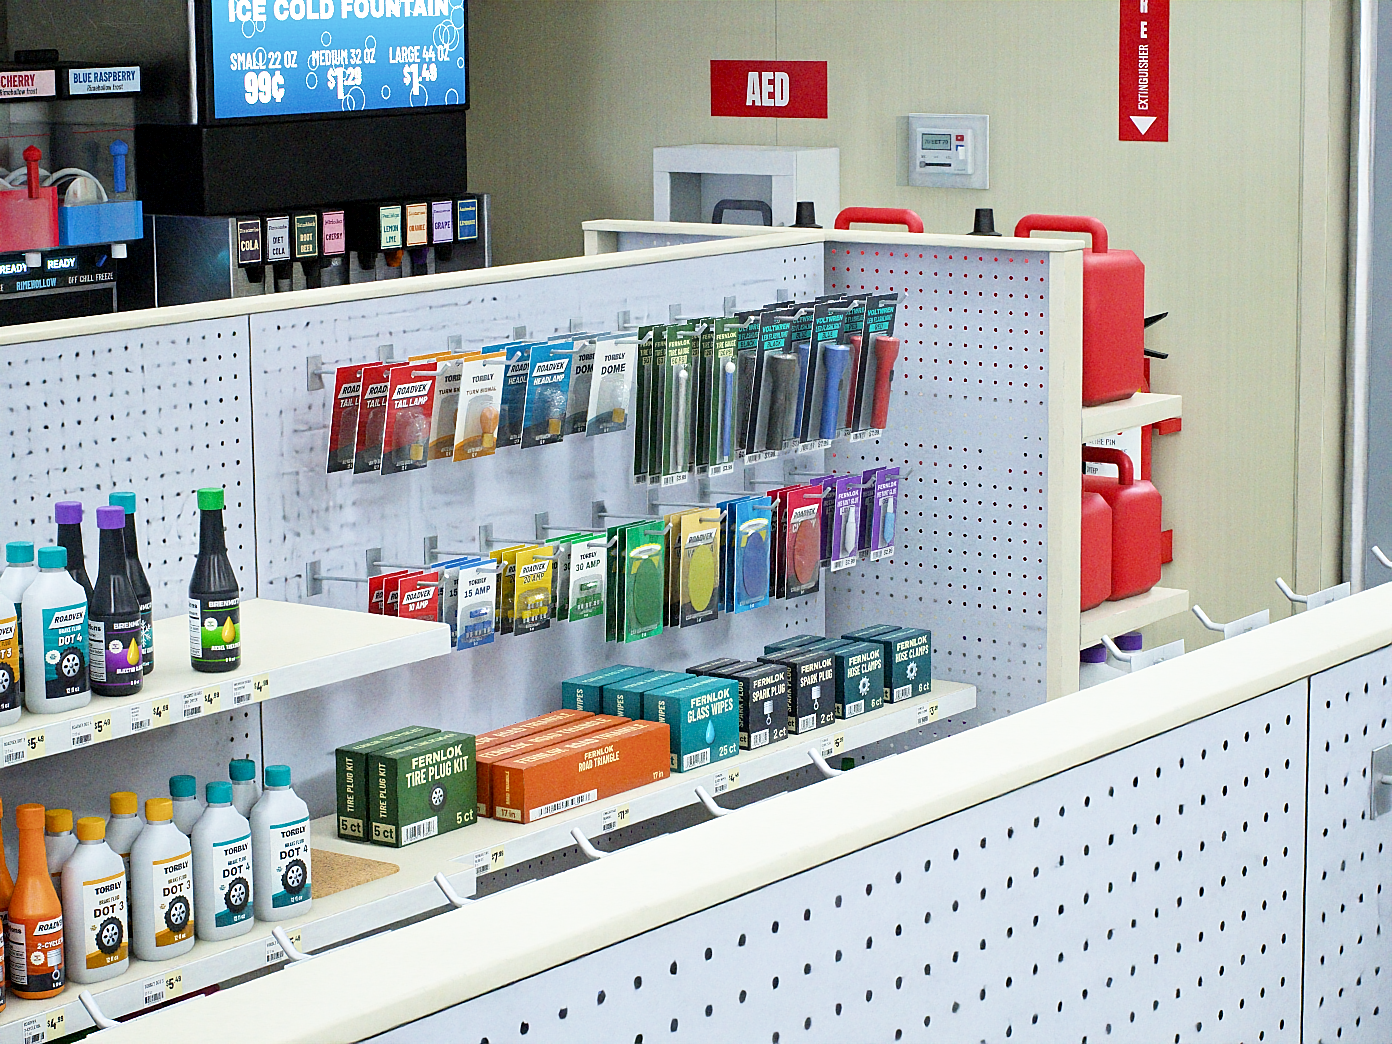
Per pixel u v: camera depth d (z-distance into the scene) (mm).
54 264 6390
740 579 4640
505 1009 1375
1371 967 2057
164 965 3580
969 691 4969
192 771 4052
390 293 4263
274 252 6617
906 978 1623
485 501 4452
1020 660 5019
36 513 3813
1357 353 6656
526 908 1441
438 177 7066
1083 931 1760
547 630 4582
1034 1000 1725
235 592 3677
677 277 4750
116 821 3617
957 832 1649
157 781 4091
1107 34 6821
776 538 4759
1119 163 6845
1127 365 5058
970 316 4989
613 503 4676
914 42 7086
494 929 1409
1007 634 5026
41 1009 3430
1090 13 6837
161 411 3958
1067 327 4843
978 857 1667
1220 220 6731
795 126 7287
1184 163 6760
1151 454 6818
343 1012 1299
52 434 3823
